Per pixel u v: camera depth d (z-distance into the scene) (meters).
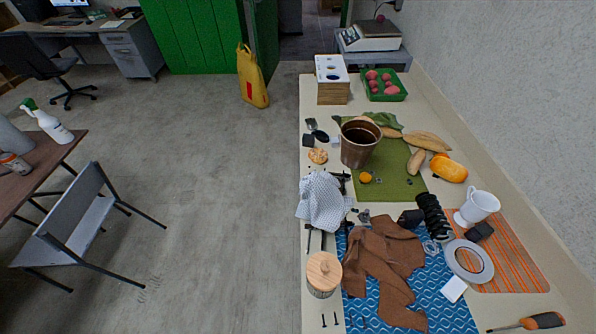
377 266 0.681
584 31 0.601
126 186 2.065
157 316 1.390
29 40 2.329
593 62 0.583
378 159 1.000
